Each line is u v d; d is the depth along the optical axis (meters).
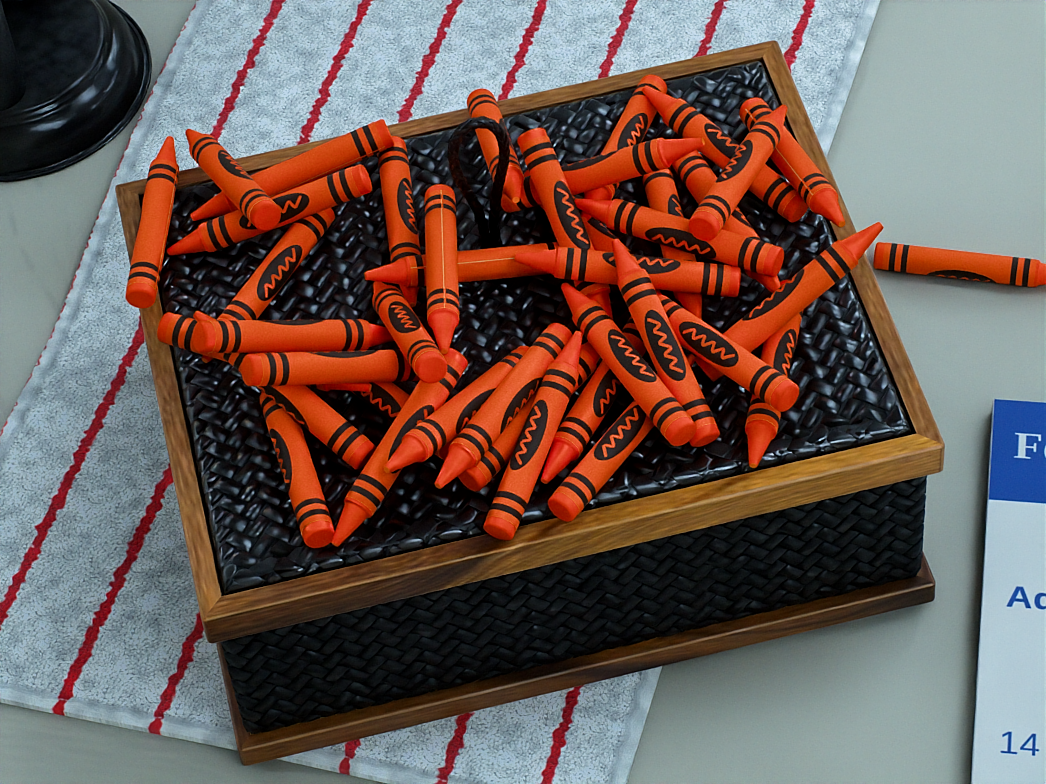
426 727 1.341
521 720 1.339
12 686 1.371
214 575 1.254
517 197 1.323
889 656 1.353
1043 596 1.353
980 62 1.585
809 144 1.386
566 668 1.337
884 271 1.498
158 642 1.381
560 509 1.249
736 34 1.606
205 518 1.275
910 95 1.573
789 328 1.296
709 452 1.273
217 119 1.592
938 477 1.414
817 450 1.272
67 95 1.579
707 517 1.268
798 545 1.310
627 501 1.263
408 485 1.274
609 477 1.261
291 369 1.261
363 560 1.255
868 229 1.287
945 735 1.324
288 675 1.294
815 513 1.294
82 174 1.580
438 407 1.270
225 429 1.301
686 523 1.268
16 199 1.572
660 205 1.347
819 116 1.563
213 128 1.588
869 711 1.335
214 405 1.309
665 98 1.378
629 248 1.351
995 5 1.611
